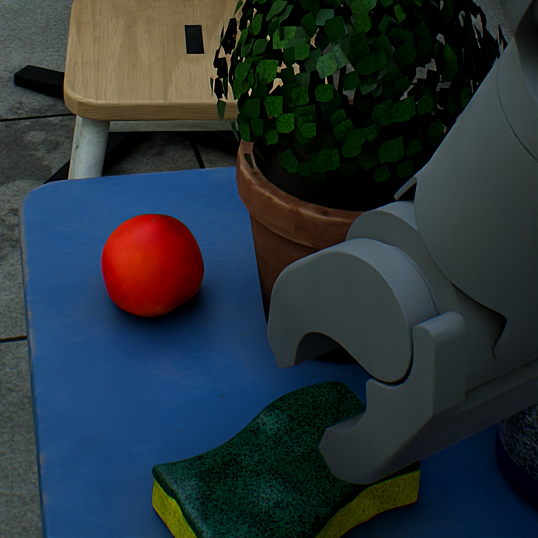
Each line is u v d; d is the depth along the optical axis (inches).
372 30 27.75
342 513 22.54
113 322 27.89
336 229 24.64
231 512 22.06
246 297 28.84
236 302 28.67
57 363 26.67
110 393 25.95
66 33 103.96
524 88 13.53
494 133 14.10
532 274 14.67
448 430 17.10
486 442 25.17
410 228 16.14
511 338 15.63
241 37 24.78
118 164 87.11
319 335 18.57
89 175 61.67
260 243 26.47
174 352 27.12
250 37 24.55
